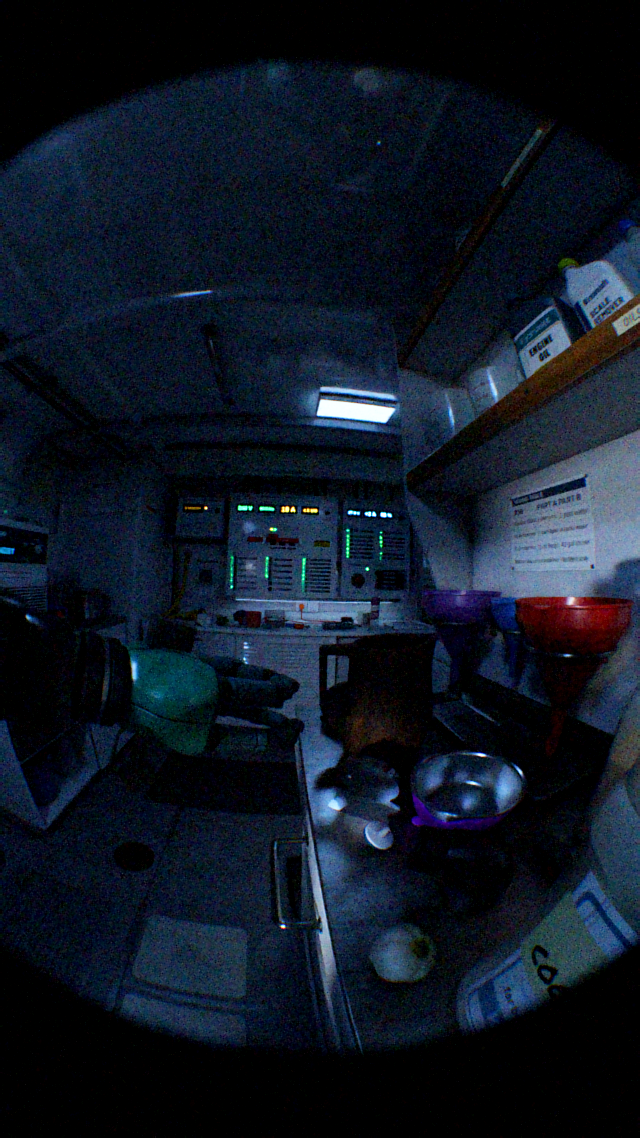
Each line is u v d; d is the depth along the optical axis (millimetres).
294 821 1136
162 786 1255
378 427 1439
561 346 223
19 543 888
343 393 1179
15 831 493
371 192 299
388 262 503
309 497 2351
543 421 267
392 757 335
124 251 386
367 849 201
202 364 949
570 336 207
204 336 794
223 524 2274
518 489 471
